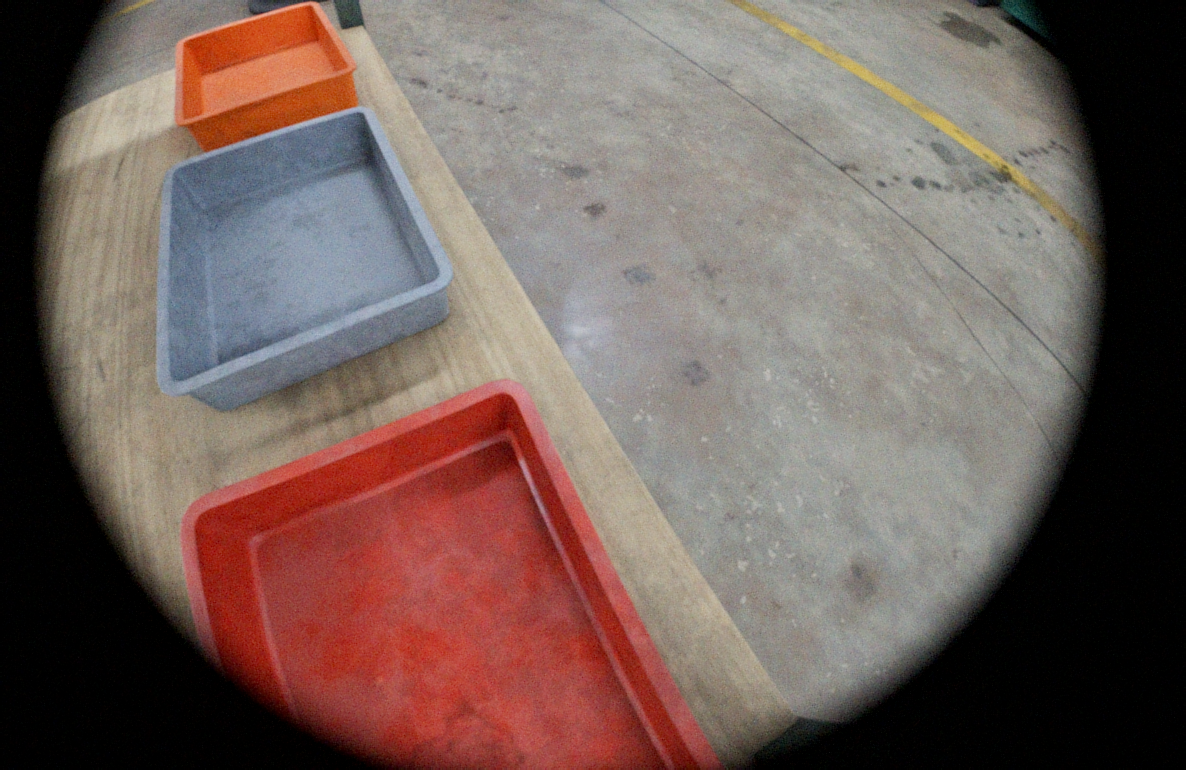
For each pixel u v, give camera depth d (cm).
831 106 109.8
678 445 56.8
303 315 38.8
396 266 42.6
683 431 58.0
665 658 25.1
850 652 42.2
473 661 24.4
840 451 56.6
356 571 27.0
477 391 29.3
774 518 51.5
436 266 36.3
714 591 46.6
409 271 42.3
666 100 107.2
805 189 88.9
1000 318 70.6
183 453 31.0
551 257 75.5
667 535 29.6
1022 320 70.5
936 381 63.1
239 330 37.5
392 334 36.7
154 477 29.6
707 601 27.1
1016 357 65.8
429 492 30.4
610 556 28.7
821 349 66.2
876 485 53.8
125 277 40.9
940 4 173.8
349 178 50.1
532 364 37.2
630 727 22.4
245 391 32.4
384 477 30.1
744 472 54.9
